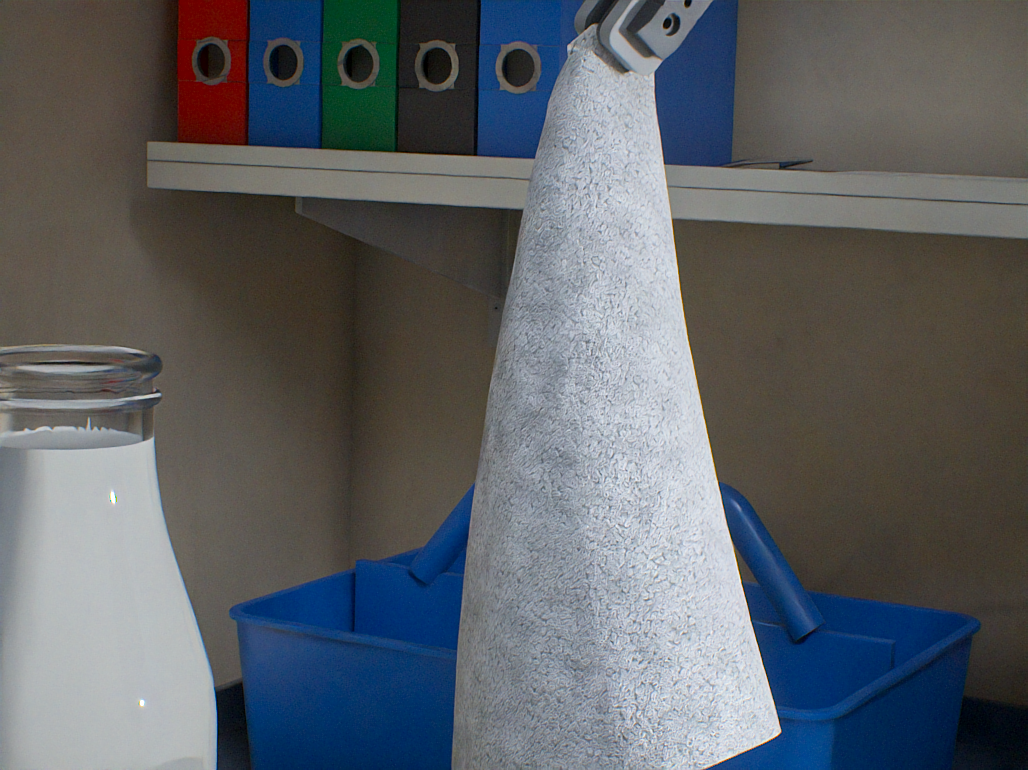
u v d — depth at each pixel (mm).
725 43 1508
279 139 1413
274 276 1635
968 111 1471
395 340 1716
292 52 1432
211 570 1601
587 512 611
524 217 641
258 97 1418
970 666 1511
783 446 1563
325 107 1393
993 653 1502
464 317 1683
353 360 1737
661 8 623
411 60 1358
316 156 1373
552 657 610
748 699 605
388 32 1364
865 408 1529
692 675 599
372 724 1273
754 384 1569
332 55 1386
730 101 1523
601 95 635
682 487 615
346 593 1423
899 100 1494
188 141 1449
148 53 1486
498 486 631
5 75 1369
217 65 1463
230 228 1583
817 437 1549
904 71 1490
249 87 1420
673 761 592
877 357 1521
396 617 1405
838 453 1543
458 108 1345
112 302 1478
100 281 1465
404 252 1530
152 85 1493
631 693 598
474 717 639
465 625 652
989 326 1479
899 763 1253
